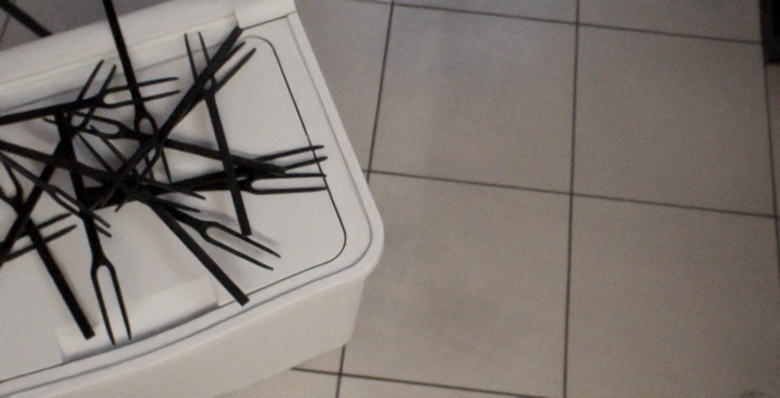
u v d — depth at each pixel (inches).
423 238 45.31
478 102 48.76
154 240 21.96
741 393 42.38
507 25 50.96
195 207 22.37
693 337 43.48
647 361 42.93
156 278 21.55
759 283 44.74
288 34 24.60
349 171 22.88
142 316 21.35
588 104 48.93
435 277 44.44
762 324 43.84
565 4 51.69
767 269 45.07
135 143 23.08
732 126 48.55
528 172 47.04
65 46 23.46
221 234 22.08
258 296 21.41
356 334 43.11
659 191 46.80
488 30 50.78
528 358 42.82
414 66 49.64
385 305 43.76
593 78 49.64
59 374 20.50
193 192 21.65
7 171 22.47
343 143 23.09
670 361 42.95
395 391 41.99
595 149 47.76
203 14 24.04
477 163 47.18
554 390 42.20
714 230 45.91
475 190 46.52
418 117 48.27
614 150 47.76
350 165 22.83
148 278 21.55
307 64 24.07
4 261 21.42
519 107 48.70
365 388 42.02
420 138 47.73
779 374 42.81
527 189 46.73
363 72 49.39
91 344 21.14
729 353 43.19
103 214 22.22
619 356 43.00
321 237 22.11
